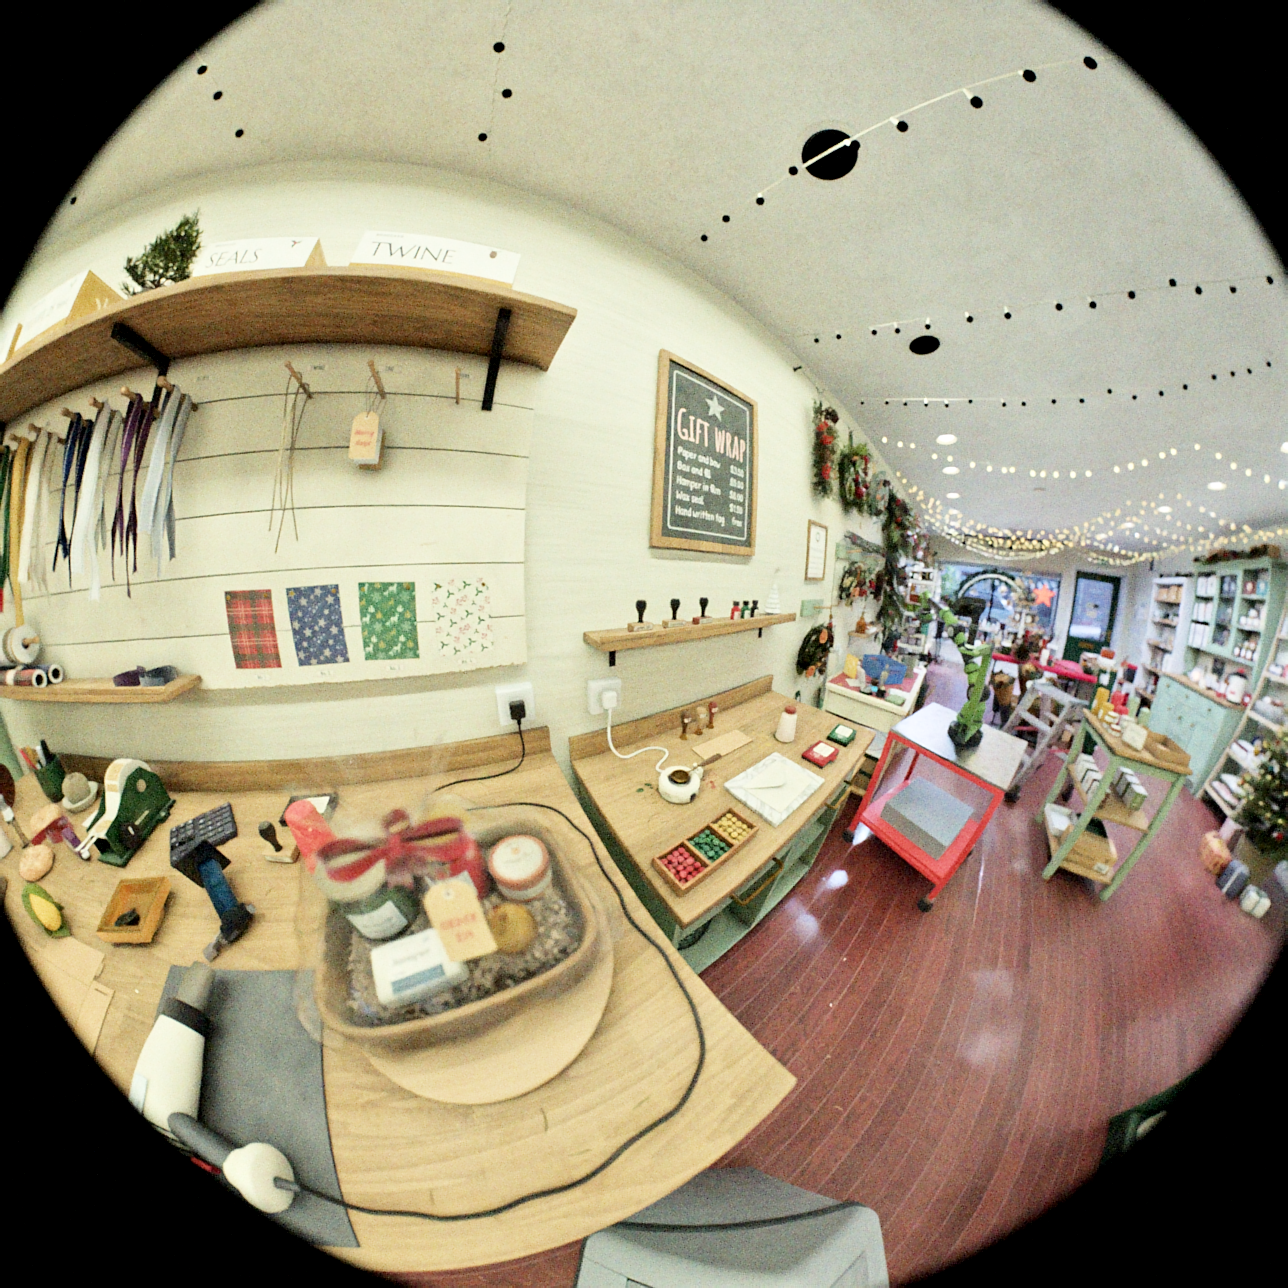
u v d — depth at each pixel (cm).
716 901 34.3
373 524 38.2
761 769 66.9
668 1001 17.1
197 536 16.1
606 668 73.7
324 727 36.3
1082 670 119.9
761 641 111.8
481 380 43.5
